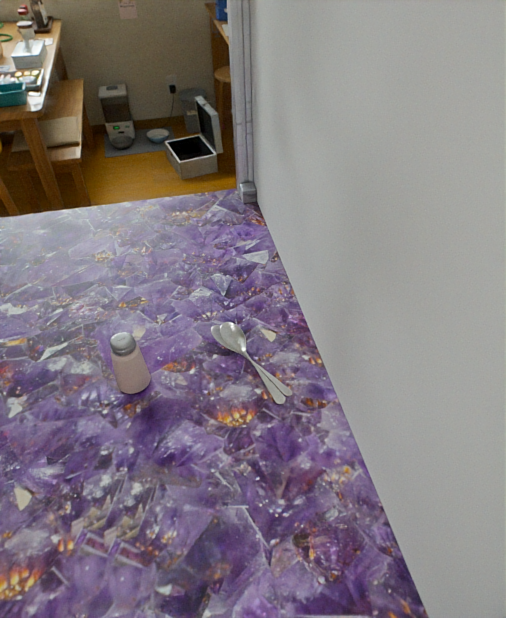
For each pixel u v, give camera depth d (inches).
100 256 44.14
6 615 23.72
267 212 45.66
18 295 40.59
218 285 40.69
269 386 32.28
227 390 32.77
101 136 132.10
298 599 23.65
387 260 21.05
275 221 42.72
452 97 14.70
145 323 37.69
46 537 26.19
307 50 27.15
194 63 126.74
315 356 34.69
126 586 24.32
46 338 36.88
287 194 36.87
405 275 19.59
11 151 88.22
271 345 35.59
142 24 118.56
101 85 125.76
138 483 28.21
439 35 14.89
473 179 14.31
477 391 15.86
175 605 23.64
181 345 35.89
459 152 14.78
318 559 24.92
